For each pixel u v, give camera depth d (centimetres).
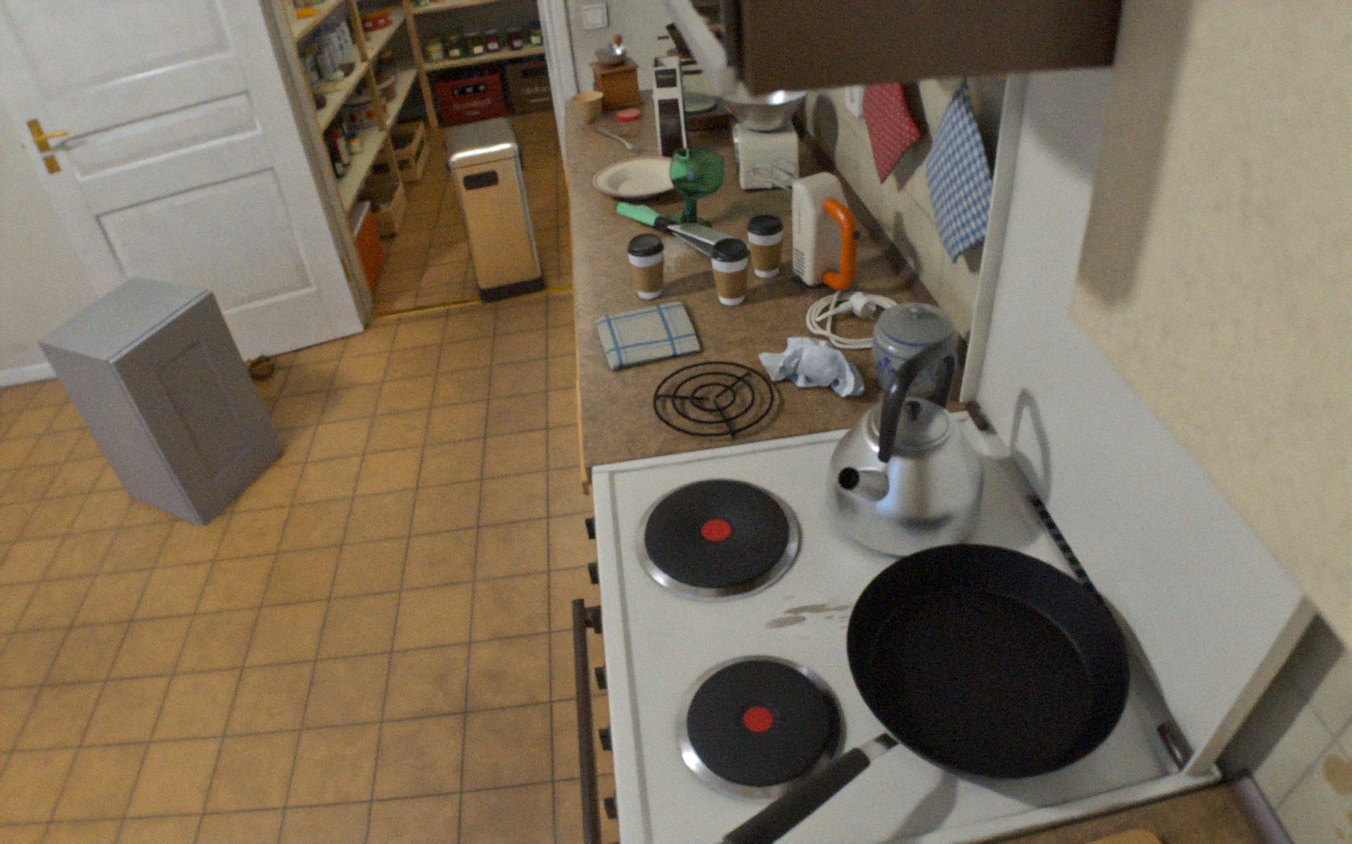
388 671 197.2
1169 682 76.0
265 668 200.0
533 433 265.3
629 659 91.5
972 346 111.4
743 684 86.2
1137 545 80.2
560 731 180.8
